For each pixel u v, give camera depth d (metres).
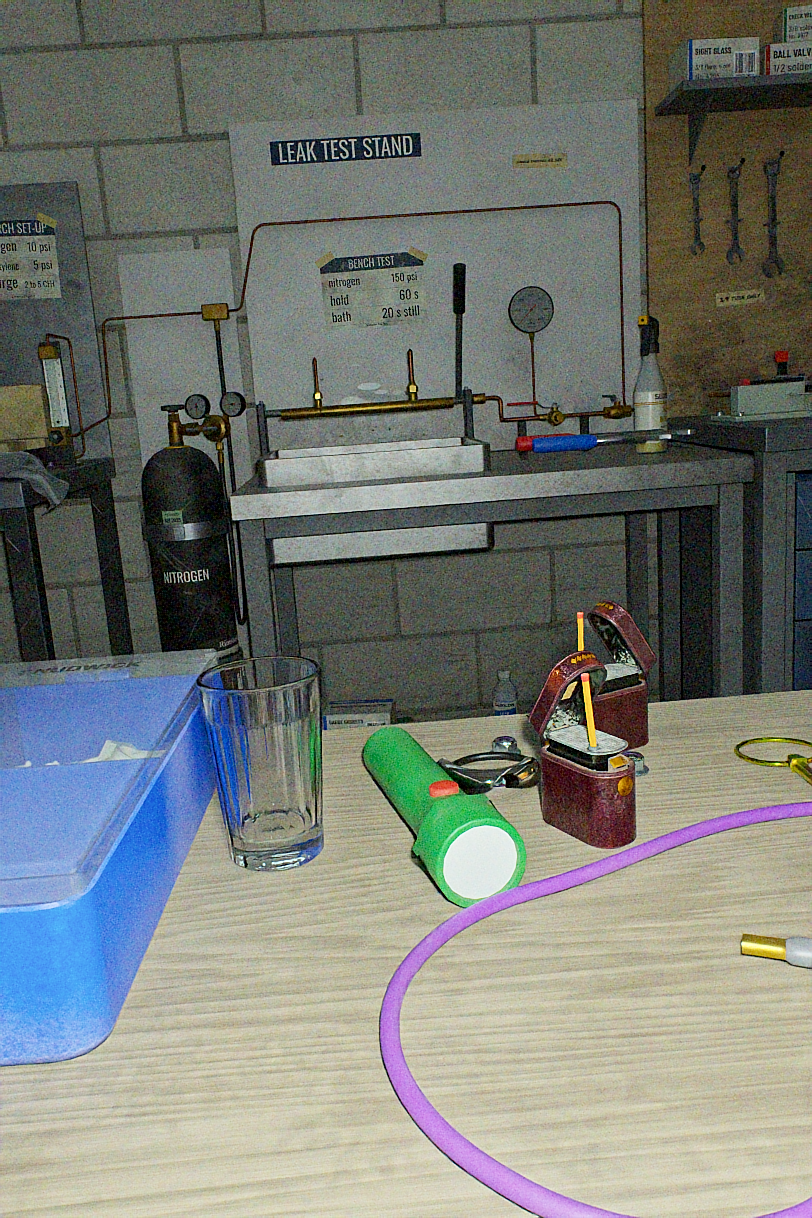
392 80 2.246
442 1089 0.291
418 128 2.240
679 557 2.437
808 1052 0.296
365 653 2.519
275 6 2.201
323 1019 0.328
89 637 2.472
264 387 2.339
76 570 2.436
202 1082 0.302
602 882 0.405
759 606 1.862
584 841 0.438
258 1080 0.301
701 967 0.342
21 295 2.275
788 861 0.411
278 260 2.282
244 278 2.287
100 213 2.269
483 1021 0.321
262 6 2.201
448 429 2.383
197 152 2.255
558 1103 0.282
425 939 0.358
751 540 1.994
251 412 2.380
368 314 2.317
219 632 2.275
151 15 2.191
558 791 0.448
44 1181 0.267
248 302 2.298
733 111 2.275
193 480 2.190
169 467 2.182
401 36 2.228
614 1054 0.301
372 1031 0.320
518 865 0.393
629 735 0.543
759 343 2.389
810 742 0.530
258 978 0.354
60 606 2.452
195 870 0.441
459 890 0.390
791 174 2.313
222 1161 0.270
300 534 1.780
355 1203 0.252
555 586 2.511
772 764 0.503
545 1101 0.283
